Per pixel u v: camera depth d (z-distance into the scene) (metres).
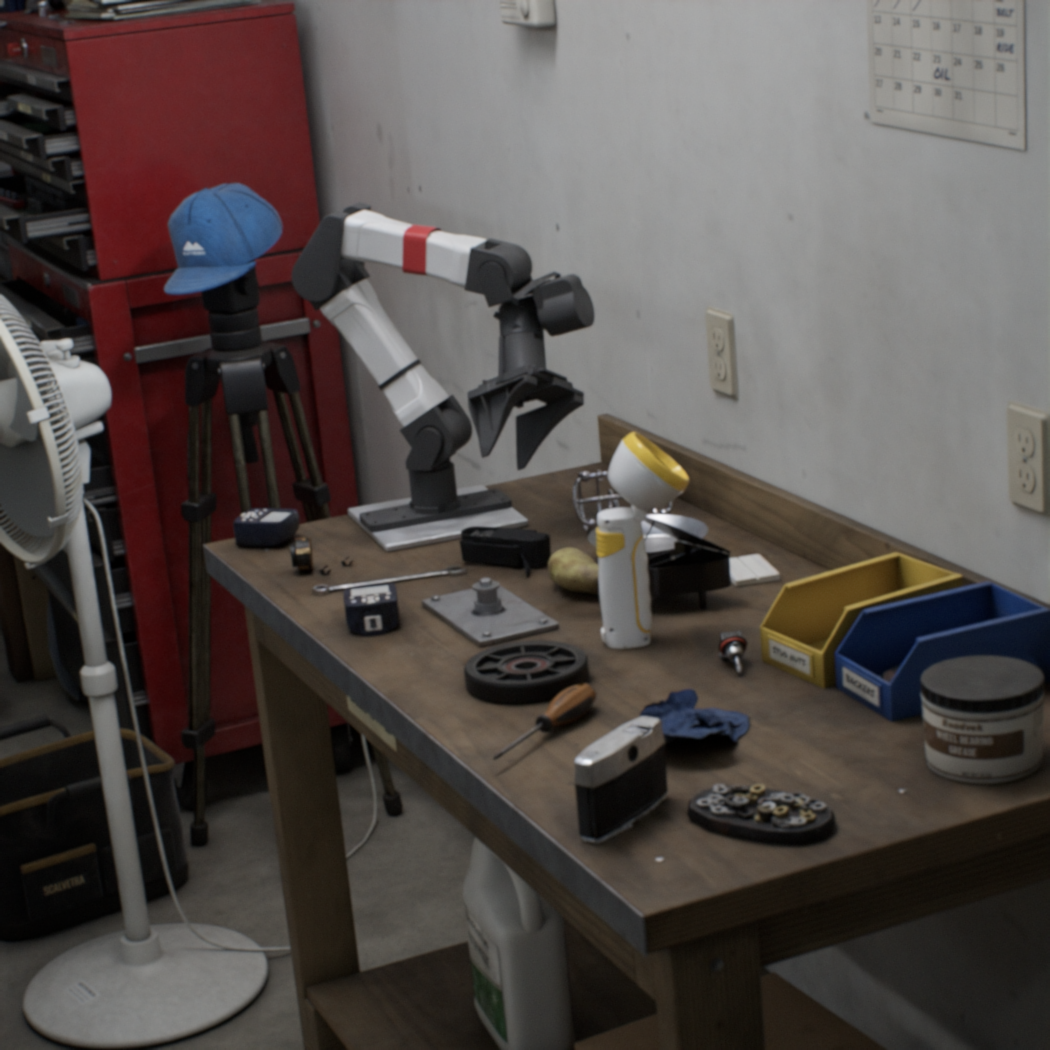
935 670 2.167
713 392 2.974
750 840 2.048
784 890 1.983
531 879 2.270
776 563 2.784
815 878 1.994
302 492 4.077
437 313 3.841
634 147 3.039
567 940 3.290
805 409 2.761
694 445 3.056
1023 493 2.366
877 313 2.567
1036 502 2.348
